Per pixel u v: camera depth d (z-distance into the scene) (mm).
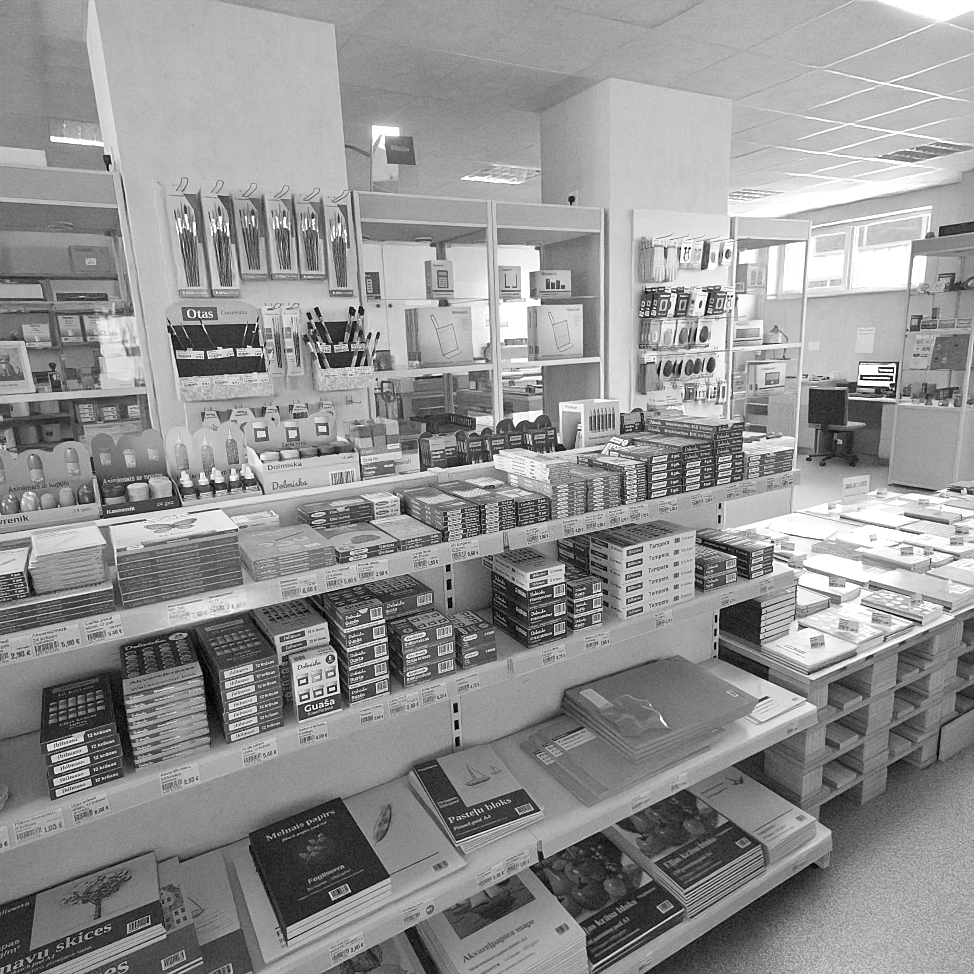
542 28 3072
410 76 3568
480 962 1551
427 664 1448
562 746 1833
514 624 1630
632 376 4105
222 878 1464
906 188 7406
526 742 1896
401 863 1483
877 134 5142
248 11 2777
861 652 2239
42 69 3337
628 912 1769
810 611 2529
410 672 1432
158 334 2803
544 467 1548
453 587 1769
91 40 2848
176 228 2705
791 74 3797
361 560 1323
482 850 1526
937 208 7415
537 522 1528
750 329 4678
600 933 1712
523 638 1602
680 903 1800
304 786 1651
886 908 1976
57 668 1339
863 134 5121
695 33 3202
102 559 1148
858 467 7696
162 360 2827
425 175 5768
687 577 1818
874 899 2007
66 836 1401
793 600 2476
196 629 1415
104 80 2659
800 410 8506
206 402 2921
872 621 2378
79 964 1240
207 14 2708
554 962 1578
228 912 1377
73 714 1191
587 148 3923
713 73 3725
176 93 2698
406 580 1607
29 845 1369
